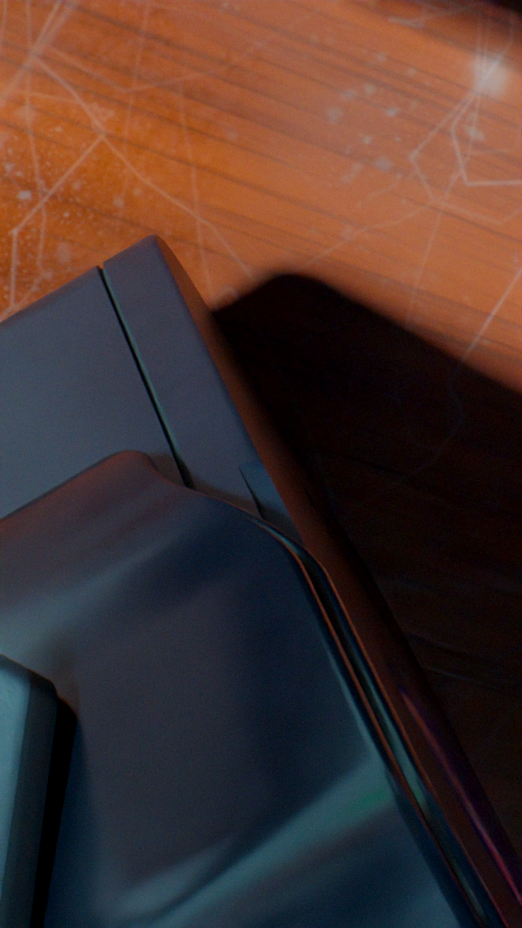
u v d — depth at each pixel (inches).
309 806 4.15
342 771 4.18
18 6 6.72
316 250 7.19
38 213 6.94
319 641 4.52
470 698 7.87
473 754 7.94
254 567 4.82
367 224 7.20
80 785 4.50
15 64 6.77
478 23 7.07
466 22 7.05
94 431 5.75
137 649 4.77
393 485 7.53
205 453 5.43
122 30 6.81
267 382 7.30
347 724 4.28
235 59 6.92
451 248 7.29
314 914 4.01
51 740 4.57
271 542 4.86
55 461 5.72
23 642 4.97
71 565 5.10
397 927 3.97
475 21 7.06
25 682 4.65
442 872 3.99
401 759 4.22
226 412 5.53
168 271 6.26
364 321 7.31
